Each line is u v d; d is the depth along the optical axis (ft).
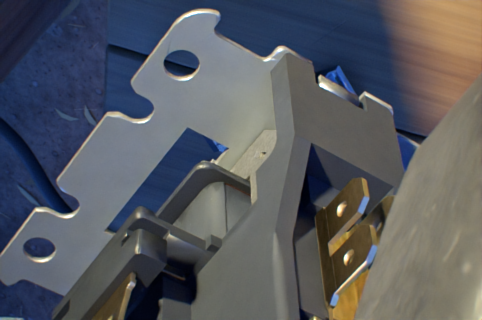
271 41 1.512
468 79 1.454
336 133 0.586
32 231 0.676
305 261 0.539
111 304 0.556
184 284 0.591
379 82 1.496
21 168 6.175
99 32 5.535
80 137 5.928
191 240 0.577
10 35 1.394
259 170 0.578
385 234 0.174
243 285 0.541
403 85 1.487
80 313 0.576
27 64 5.774
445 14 1.415
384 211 0.550
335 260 0.529
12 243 0.681
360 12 1.449
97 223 0.675
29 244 6.477
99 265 0.582
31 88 5.851
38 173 1.774
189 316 0.572
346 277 0.516
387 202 0.551
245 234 0.561
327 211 0.554
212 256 0.581
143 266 0.555
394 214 0.173
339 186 0.582
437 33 1.432
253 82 0.623
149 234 0.562
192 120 0.635
